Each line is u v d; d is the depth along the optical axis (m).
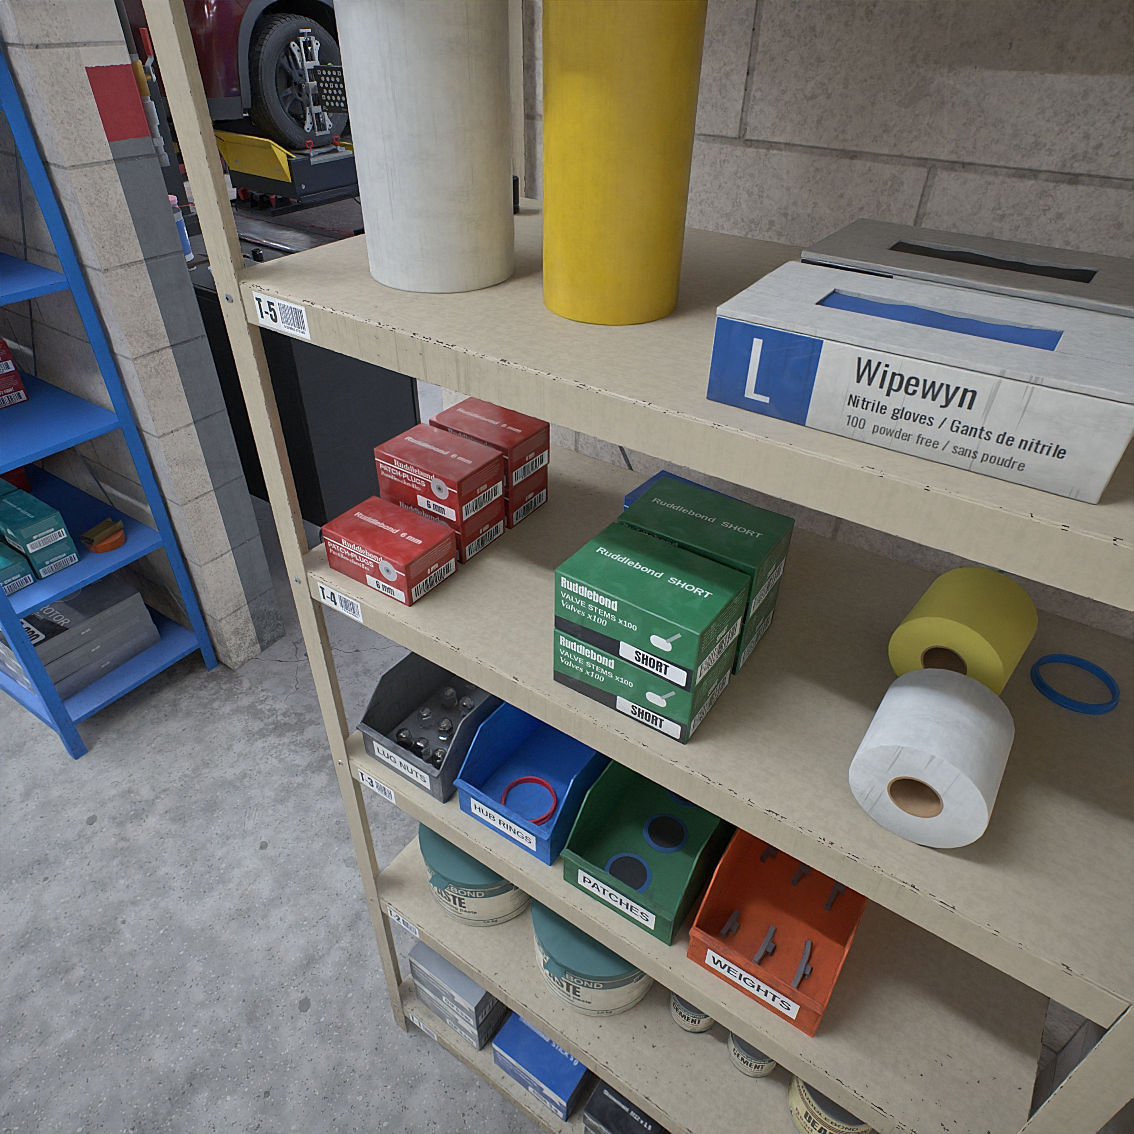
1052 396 0.435
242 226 6.629
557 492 1.099
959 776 0.604
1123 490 0.464
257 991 1.728
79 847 2.002
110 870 1.953
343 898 1.897
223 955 1.789
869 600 0.918
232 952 1.794
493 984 1.254
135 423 2.047
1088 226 0.742
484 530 0.975
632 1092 1.144
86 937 1.822
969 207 0.786
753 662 0.833
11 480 2.327
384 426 2.881
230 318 0.778
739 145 0.878
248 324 0.769
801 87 0.818
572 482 1.121
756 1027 0.870
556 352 0.622
